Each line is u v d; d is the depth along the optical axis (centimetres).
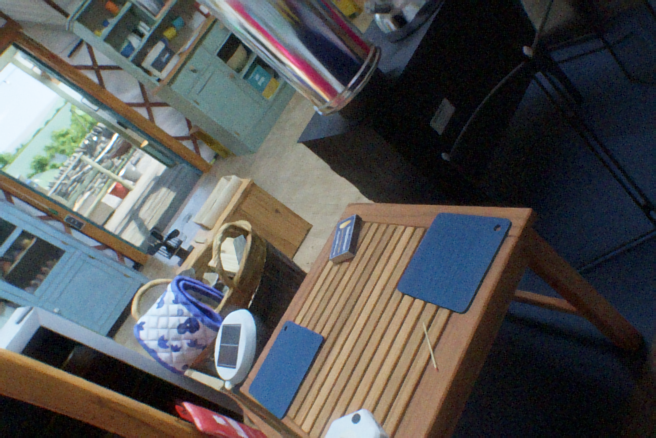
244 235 151.0
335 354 94.9
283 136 366.0
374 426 73.9
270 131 401.5
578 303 90.5
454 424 75.2
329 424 85.3
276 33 100.0
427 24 119.1
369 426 74.1
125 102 449.6
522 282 127.3
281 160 337.0
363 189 151.7
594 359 103.2
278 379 103.7
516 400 110.6
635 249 110.4
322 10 101.6
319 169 276.3
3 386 89.0
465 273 80.7
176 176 605.4
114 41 381.0
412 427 71.9
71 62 430.8
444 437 74.2
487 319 74.9
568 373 105.5
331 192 246.8
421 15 120.0
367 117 114.2
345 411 84.9
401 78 115.1
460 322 76.2
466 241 84.8
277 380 103.8
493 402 114.4
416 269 90.4
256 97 393.9
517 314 123.0
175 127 473.7
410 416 73.3
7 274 353.4
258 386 108.0
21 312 163.3
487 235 82.0
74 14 345.7
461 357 72.6
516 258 80.9
